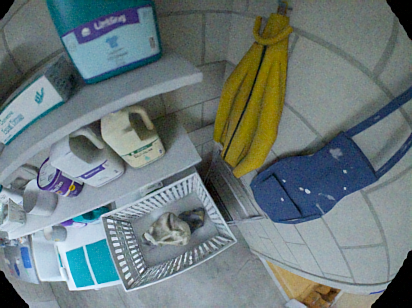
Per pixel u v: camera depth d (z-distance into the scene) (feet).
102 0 0.335
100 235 2.250
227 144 2.232
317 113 0.896
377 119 0.395
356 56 0.426
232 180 3.468
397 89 0.236
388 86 0.296
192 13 1.020
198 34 1.239
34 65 0.576
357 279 0.484
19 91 0.350
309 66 0.783
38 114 0.497
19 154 0.381
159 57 0.773
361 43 0.347
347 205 0.790
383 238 0.356
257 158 1.559
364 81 0.449
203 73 1.712
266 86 1.040
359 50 0.386
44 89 0.439
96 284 1.580
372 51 0.304
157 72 0.685
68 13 0.289
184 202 2.760
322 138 0.933
